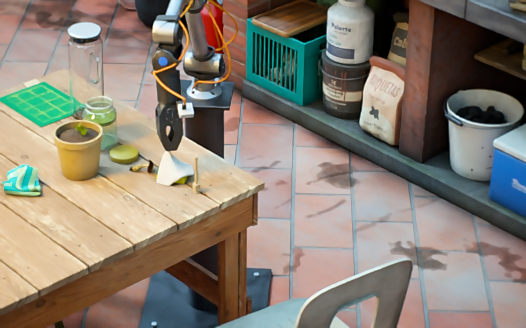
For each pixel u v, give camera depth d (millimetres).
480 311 4232
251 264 4462
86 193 3359
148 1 6086
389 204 4811
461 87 4909
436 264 4468
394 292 3097
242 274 3558
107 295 3174
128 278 3204
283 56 5617
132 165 3488
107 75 5735
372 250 4543
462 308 4243
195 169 3335
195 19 3576
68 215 3265
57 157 3521
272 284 4359
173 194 3360
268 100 5438
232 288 3551
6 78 5704
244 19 5425
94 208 3295
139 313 4208
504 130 4674
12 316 2971
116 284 3182
